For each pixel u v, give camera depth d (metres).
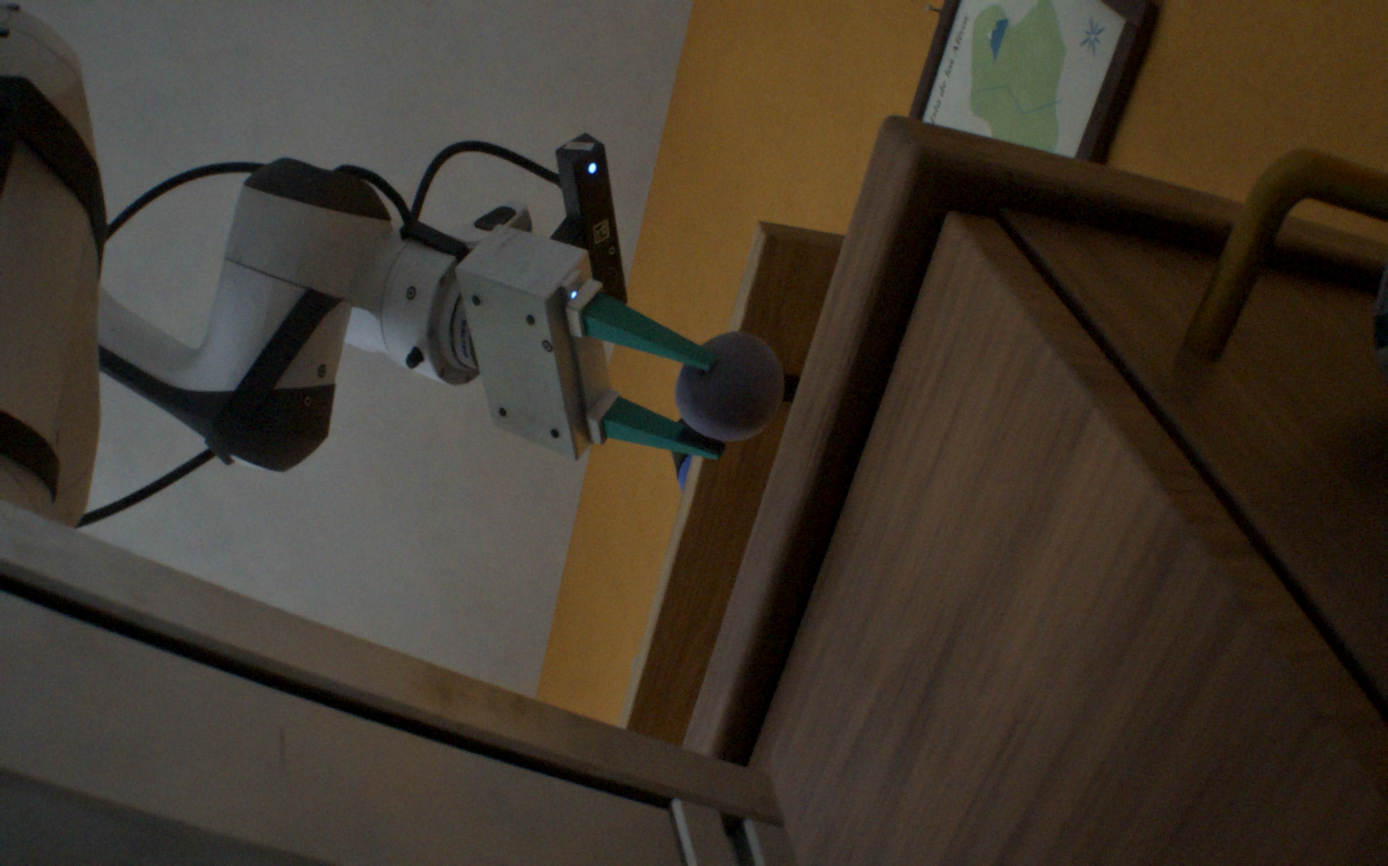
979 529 0.309
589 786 0.263
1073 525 0.272
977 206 0.341
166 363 0.727
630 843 0.254
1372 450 0.294
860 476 0.374
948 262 0.331
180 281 1.905
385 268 0.785
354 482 2.220
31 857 0.177
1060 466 0.278
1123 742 0.249
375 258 0.783
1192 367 0.296
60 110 0.459
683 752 0.287
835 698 0.380
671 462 1.869
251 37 1.731
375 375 2.111
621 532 2.103
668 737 1.364
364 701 0.231
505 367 0.762
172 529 2.158
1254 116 0.760
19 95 0.429
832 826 0.375
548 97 1.925
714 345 0.700
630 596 2.031
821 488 0.384
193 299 1.929
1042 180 0.345
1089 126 0.908
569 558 2.442
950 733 0.315
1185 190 0.387
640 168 2.041
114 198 1.796
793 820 0.403
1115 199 0.356
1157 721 0.240
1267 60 0.749
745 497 1.196
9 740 0.171
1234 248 0.292
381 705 0.233
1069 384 0.276
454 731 0.242
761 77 1.608
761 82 1.607
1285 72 0.733
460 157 1.937
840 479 0.384
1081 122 0.929
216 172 0.846
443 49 1.831
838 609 0.382
